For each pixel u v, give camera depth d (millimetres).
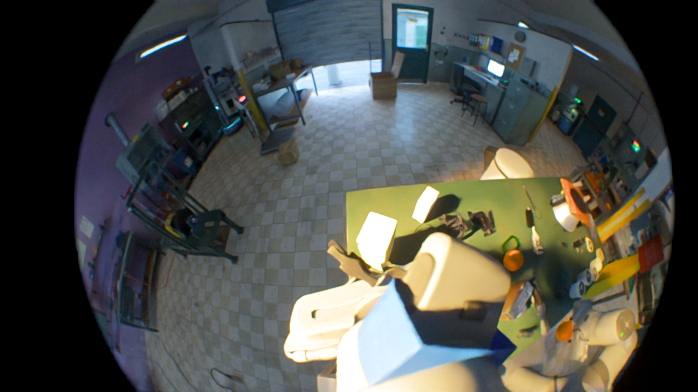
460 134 2213
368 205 632
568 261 420
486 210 600
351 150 2026
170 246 922
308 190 1710
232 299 1070
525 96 1394
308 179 1795
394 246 544
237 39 1023
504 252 492
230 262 1270
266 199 1675
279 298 1125
